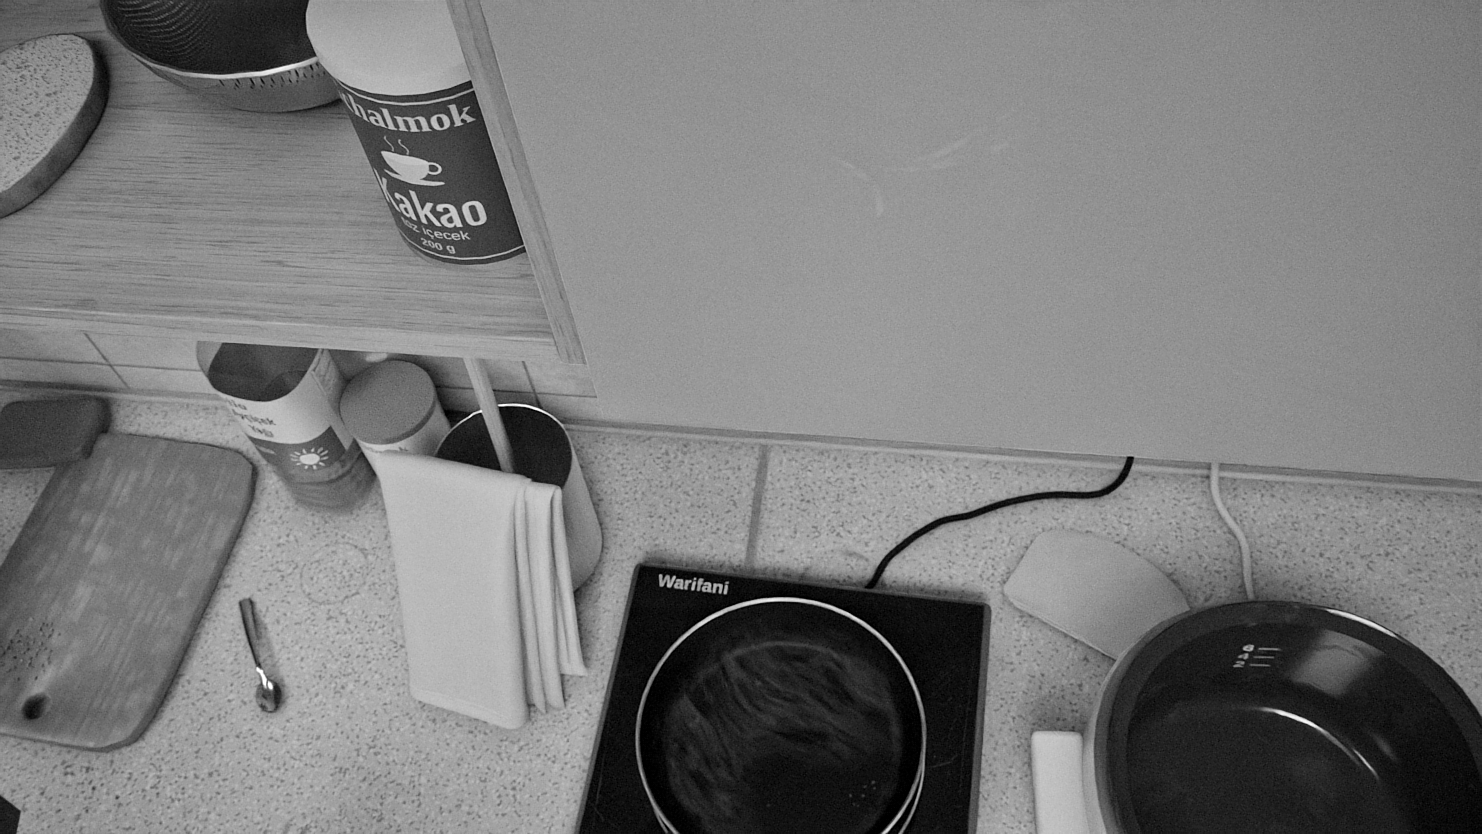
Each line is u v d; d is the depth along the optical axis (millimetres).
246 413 1072
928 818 953
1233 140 407
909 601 1047
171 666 1118
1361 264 445
